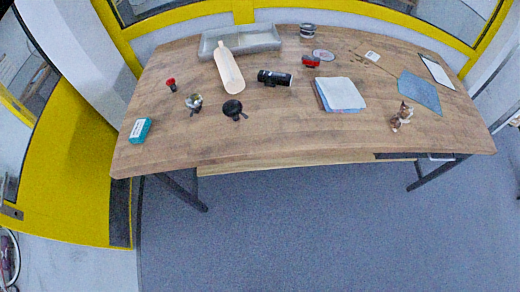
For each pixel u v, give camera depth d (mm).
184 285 1109
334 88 518
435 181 1290
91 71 537
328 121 501
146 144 493
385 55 612
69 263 1107
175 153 480
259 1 609
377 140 484
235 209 1253
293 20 739
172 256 1164
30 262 1051
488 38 406
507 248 1039
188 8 579
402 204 1241
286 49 606
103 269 1116
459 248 1113
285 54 595
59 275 1059
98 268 1116
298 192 1280
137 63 797
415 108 527
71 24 267
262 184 1299
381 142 483
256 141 484
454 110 540
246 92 536
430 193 1261
